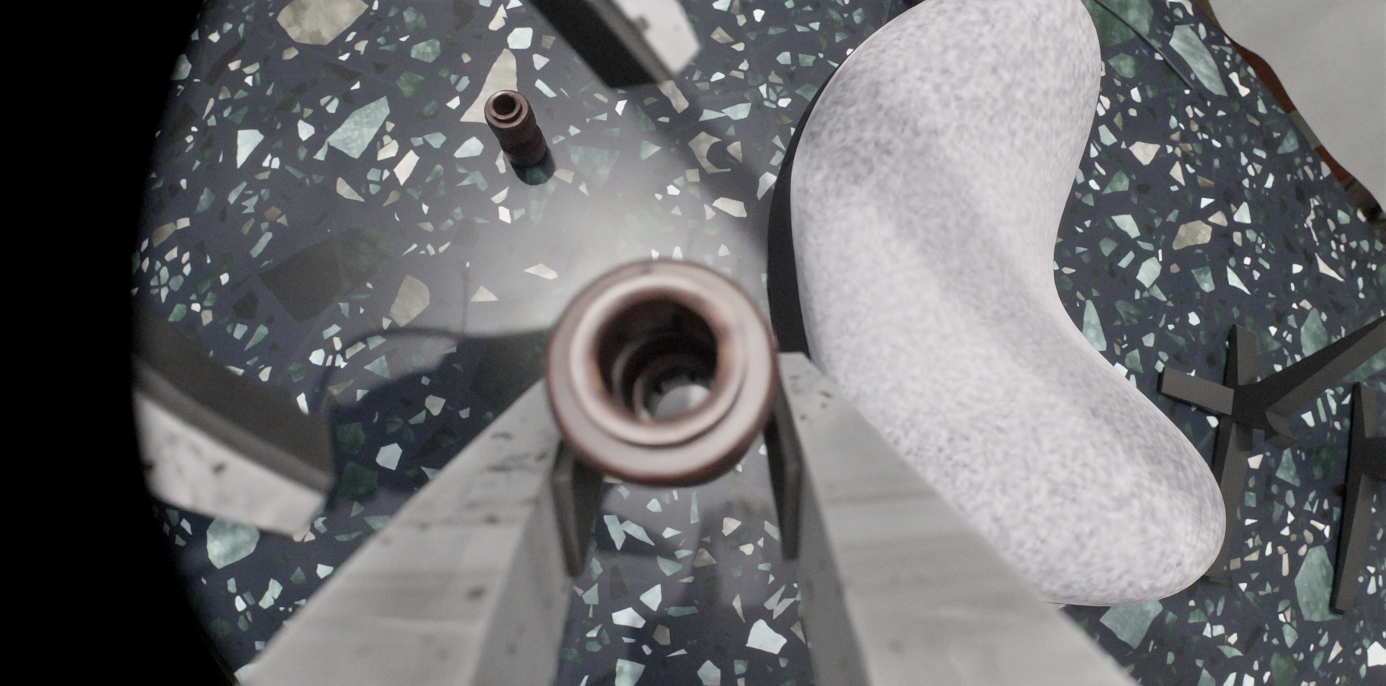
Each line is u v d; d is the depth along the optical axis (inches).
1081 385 10.25
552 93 15.24
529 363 13.98
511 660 2.06
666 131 15.82
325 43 13.96
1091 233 18.57
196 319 12.12
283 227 13.03
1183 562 9.12
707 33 16.62
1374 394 20.15
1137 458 9.62
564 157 15.04
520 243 14.41
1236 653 17.26
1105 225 18.76
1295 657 17.80
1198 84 21.02
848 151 10.32
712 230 15.64
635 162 15.47
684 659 13.64
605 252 14.88
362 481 12.60
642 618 13.59
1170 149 20.05
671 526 14.12
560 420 2.41
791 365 4.00
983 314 10.46
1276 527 18.43
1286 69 21.90
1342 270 21.30
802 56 17.21
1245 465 17.81
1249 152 21.06
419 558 2.10
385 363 13.16
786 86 16.91
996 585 2.21
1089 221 18.63
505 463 2.73
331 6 14.14
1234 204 20.37
